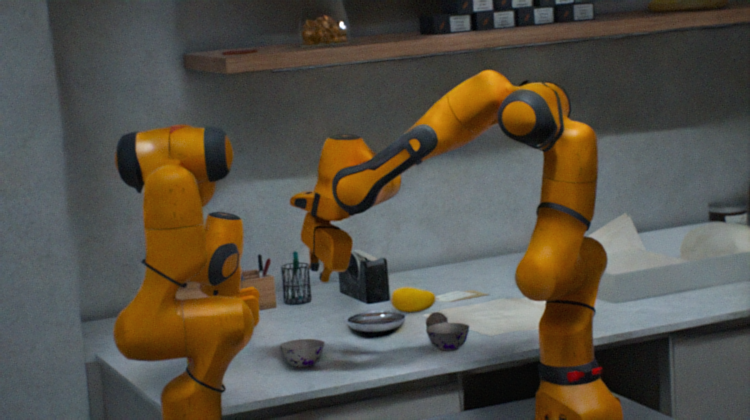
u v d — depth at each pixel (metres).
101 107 4.105
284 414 3.368
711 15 4.421
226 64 3.871
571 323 3.231
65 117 4.070
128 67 4.120
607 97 4.716
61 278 3.750
